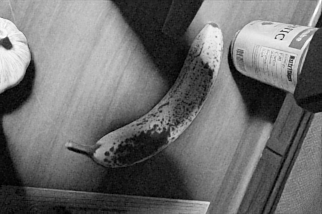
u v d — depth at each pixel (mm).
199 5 69
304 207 1081
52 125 241
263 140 333
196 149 325
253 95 353
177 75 292
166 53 281
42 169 244
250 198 1234
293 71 236
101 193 275
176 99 263
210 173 343
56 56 231
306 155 1076
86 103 251
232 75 329
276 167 1183
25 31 217
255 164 334
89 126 257
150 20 265
